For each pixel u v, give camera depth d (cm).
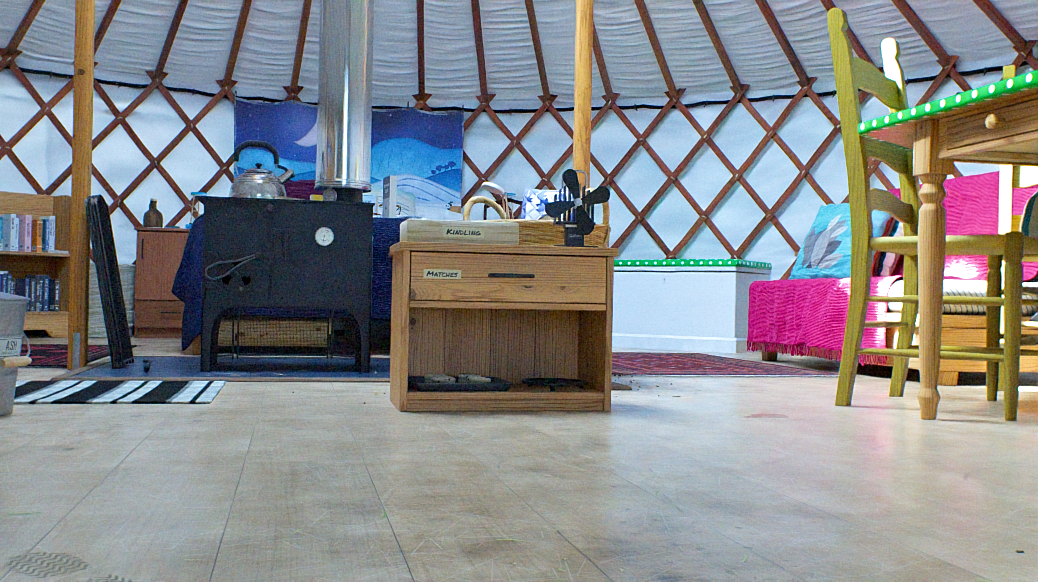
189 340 430.8
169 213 629.4
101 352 426.4
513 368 270.0
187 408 237.1
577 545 113.0
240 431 199.8
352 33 363.2
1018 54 512.2
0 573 97.2
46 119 587.4
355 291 342.9
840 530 123.2
